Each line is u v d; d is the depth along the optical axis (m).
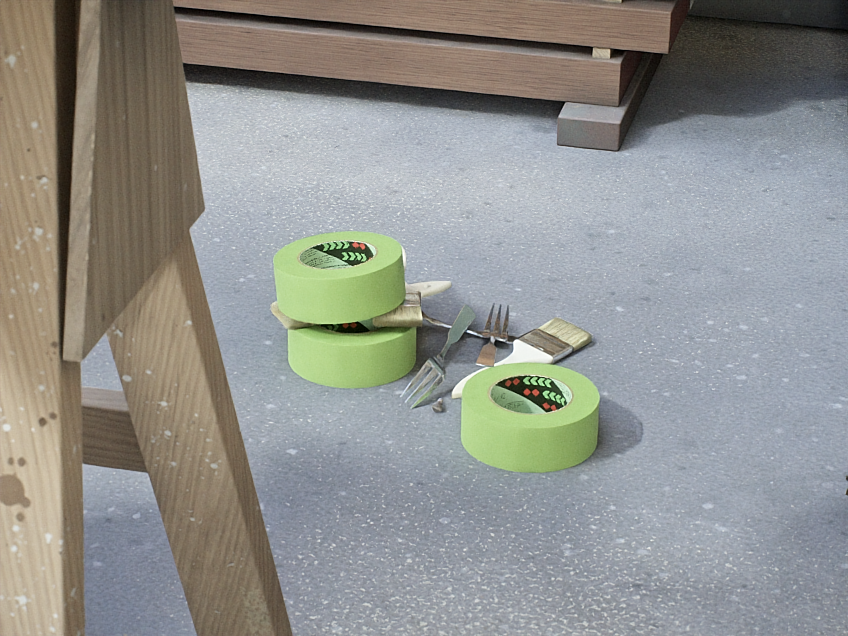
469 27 2.799
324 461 2.066
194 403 1.506
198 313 1.462
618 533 1.959
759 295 2.398
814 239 2.533
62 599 1.260
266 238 2.515
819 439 2.116
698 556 1.927
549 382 2.121
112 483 2.025
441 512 1.987
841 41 3.148
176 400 1.508
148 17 1.276
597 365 2.247
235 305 2.359
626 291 2.403
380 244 2.233
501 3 2.774
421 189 2.648
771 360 2.261
